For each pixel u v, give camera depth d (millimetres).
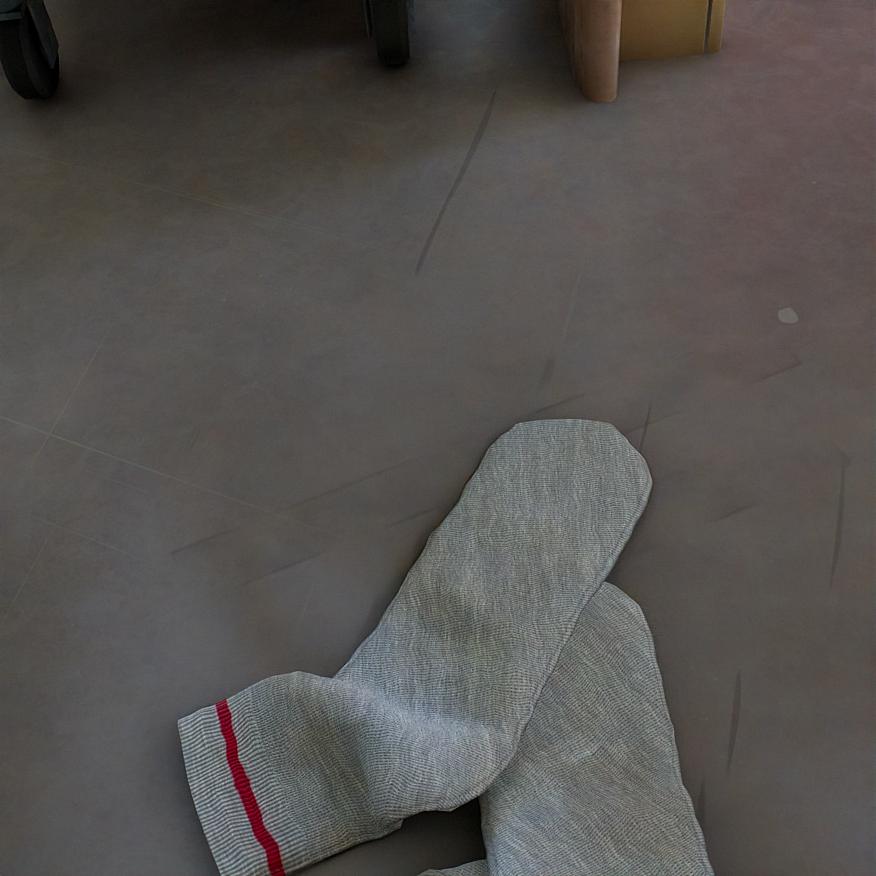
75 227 880
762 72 943
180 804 599
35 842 591
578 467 702
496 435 732
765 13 992
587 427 720
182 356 791
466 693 610
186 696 636
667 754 589
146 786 606
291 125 940
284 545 692
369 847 579
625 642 628
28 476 737
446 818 585
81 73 1003
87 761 616
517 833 552
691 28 946
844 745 595
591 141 903
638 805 559
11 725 632
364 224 861
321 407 756
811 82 930
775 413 729
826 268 803
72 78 1000
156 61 1007
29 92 952
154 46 1021
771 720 606
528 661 614
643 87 941
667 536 679
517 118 927
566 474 700
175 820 594
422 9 1030
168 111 962
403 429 740
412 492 710
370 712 579
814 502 687
